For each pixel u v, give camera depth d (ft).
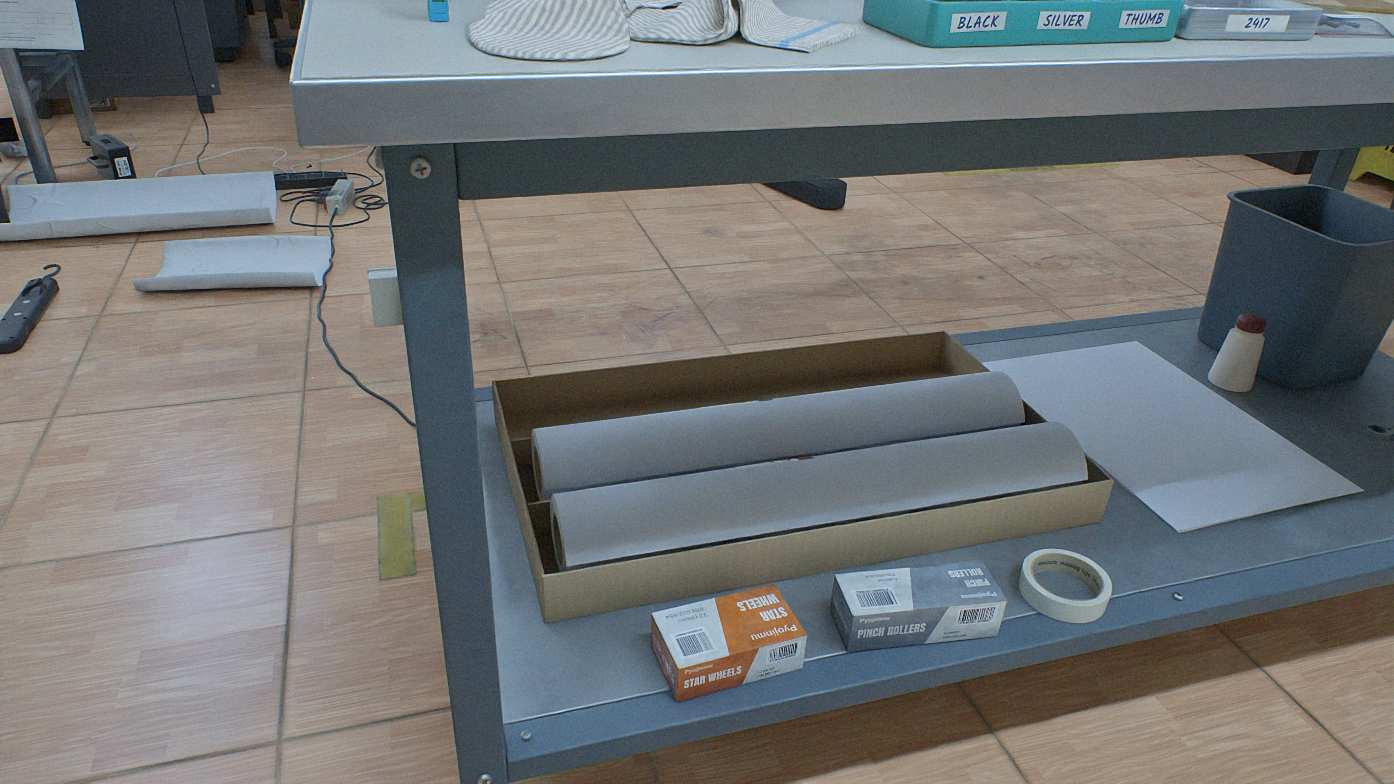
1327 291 4.479
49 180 8.117
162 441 5.231
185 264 7.167
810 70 1.829
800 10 2.369
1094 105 2.056
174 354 6.047
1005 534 3.648
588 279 7.295
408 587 4.340
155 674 3.849
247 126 10.289
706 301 7.054
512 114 1.704
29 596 4.188
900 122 1.941
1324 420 4.542
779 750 3.666
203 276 6.665
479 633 2.450
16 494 4.786
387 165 1.812
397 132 1.661
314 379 5.861
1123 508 3.873
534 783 3.494
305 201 8.261
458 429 2.138
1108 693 3.983
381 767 3.524
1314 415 4.578
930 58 1.938
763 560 3.334
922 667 3.091
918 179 9.739
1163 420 4.451
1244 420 4.484
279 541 4.570
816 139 2.073
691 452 3.634
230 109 10.817
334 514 4.761
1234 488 4.005
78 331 6.248
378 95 1.623
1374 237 4.842
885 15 2.151
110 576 4.316
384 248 7.632
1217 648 4.234
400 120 1.653
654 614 3.033
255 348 6.158
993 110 1.989
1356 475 4.152
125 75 10.222
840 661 3.098
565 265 7.502
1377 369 5.015
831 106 1.877
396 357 6.138
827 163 2.109
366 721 3.697
